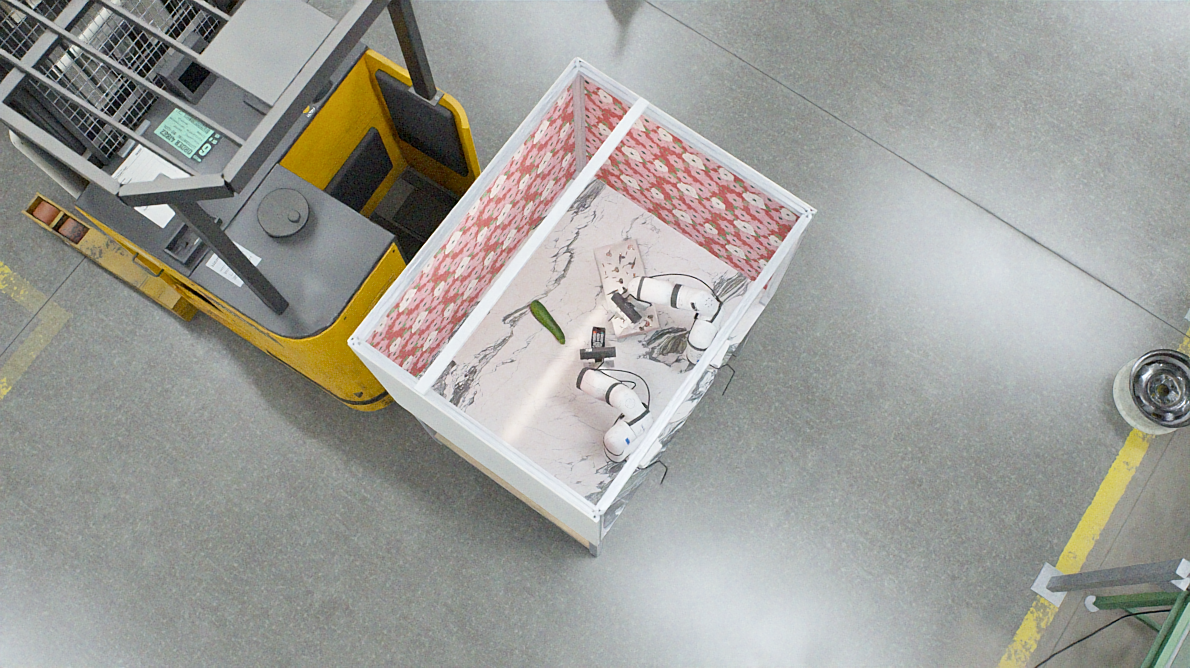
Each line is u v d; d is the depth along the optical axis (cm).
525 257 323.7
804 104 522.4
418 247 475.9
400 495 471.7
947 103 523.3
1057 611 461.2
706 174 356.3
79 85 521.9
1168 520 471.7
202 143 378.3
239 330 468.9
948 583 463.9
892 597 462.2
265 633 456.0
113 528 466.8
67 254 499.3
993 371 488.6
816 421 481.9
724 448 478.3
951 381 487.2
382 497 471.4
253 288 337.5
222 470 473.8
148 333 489.7
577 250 414.1
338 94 394.1
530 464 309.2
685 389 315.9
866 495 473.5
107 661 452.4
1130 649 457.3
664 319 407.3
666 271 412.2
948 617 460.2
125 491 471.0
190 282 369.8
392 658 453.9
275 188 374.2
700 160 350.1
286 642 455.2
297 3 272.2
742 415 482.3
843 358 489.5
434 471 474.6
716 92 523.6
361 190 449.3
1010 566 466.0
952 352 490.7
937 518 471.1
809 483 474.6
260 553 464.7
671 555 466.0
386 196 482.9
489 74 525.1
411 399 343.9
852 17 535.1
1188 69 529.6
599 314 407.6
